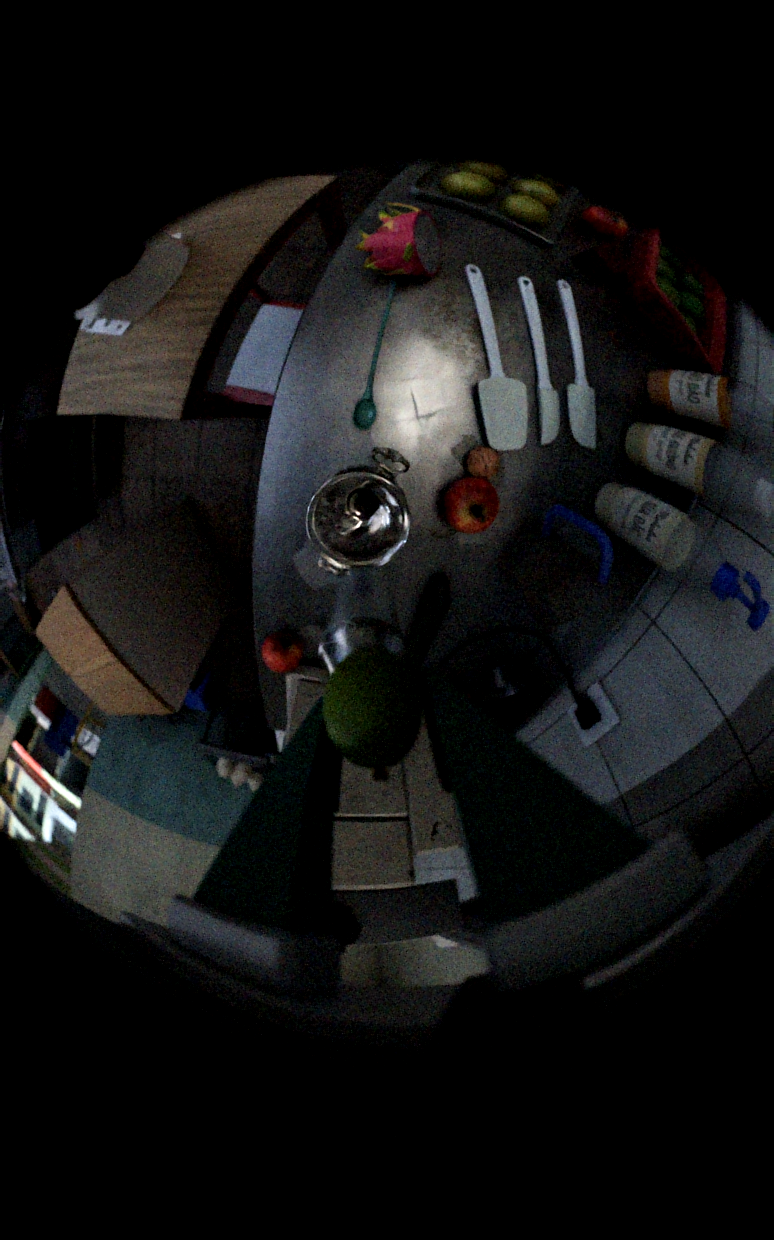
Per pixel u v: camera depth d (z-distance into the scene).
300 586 0.365
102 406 0.108
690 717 0.199
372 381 0.203
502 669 0.498
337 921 0.151
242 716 1.880
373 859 0.237
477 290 0.130
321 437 0.244
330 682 0.055
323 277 0.109
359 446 0.258
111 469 0.628
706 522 0.199
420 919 0.182
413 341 0.182
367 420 0.238
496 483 0.301
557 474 0.294
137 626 0.595
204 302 0.084
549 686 0.463
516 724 0.524
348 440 0.251
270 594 0.366
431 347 0.188
